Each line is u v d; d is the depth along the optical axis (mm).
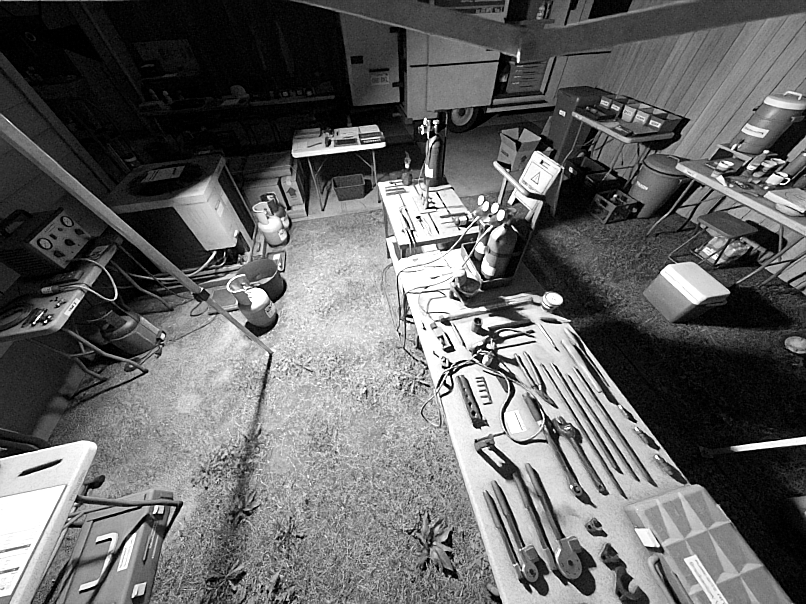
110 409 1871
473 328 1320
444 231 1776
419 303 1410
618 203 3394
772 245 2479
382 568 1335
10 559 832
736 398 1821
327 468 1614
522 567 797
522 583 781
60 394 1869
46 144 2065
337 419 1798
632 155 3545
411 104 4450
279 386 1953
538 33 269
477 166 4130
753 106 2427
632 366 1987
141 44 4745
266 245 2989
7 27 4273
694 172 2360
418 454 1649
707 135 2776
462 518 1452
